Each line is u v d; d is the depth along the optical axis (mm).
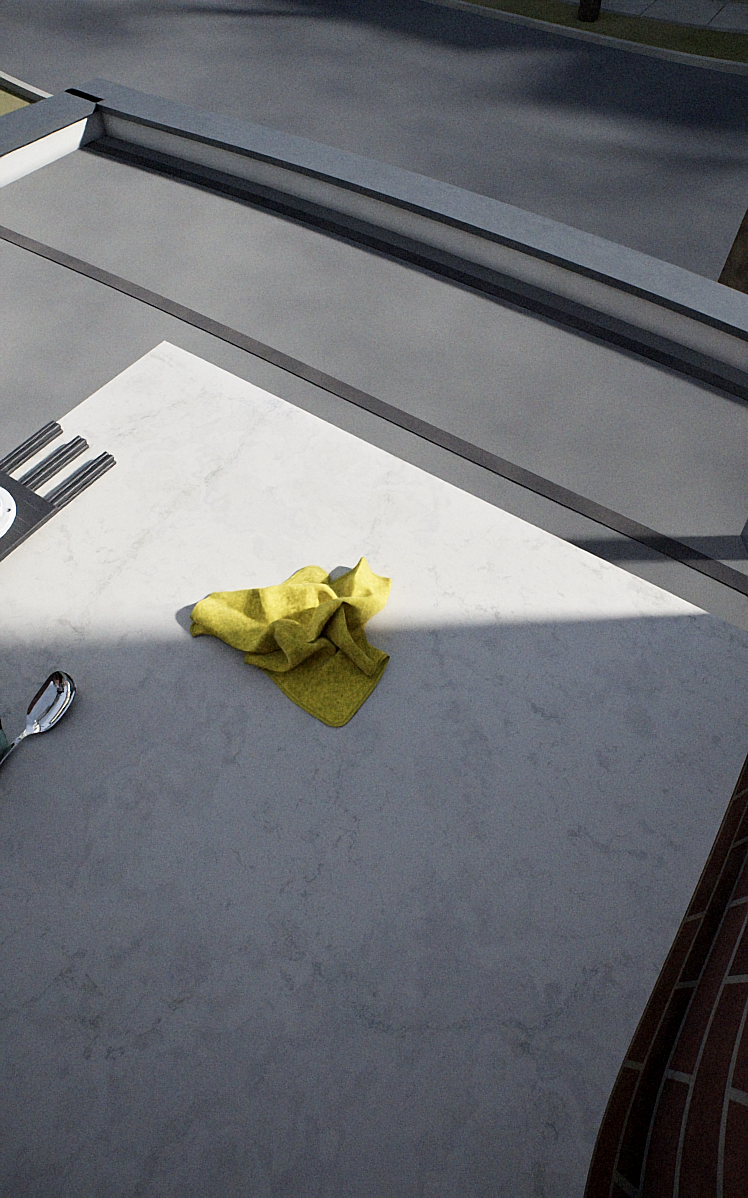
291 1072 661
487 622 962
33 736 854
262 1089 652
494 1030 686
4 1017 680
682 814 817
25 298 2840
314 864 778
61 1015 682
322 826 802
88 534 1034
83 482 1071
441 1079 660
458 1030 686
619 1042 679
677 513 2240
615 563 2121
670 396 2563
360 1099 649
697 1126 590
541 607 978
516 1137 634
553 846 794
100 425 1165
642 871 779
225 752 849
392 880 770
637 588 1000
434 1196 612
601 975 717
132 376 1237
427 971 718
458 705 890
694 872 778
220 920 742
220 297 2848
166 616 957
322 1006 697
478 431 2436
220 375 1243
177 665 915
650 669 926
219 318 2768
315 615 929
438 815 811
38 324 2736
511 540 1045
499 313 2826
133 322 2745
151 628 946
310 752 851
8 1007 685
